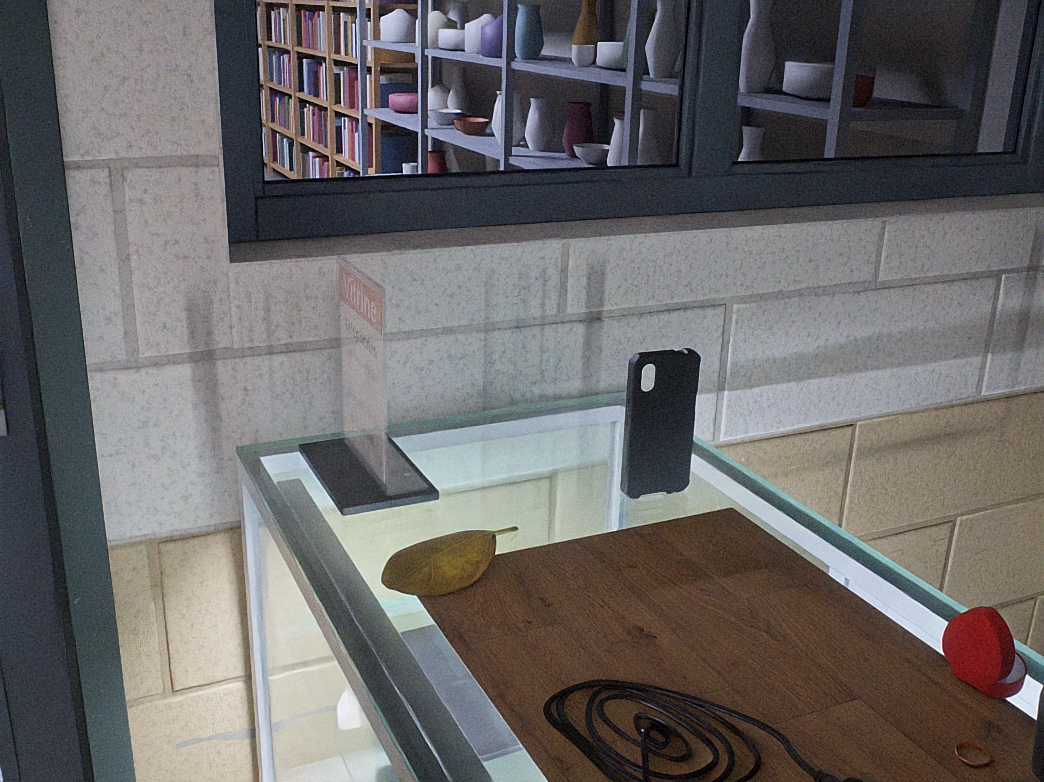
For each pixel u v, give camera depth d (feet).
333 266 3.910
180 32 3.438
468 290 4.175
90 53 3.346
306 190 4.124
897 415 5.444
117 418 3.758
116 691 4.061
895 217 4.986
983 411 5.708
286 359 3.954
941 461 5.693
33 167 3.360
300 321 3.924
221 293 3.770
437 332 4.191
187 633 4.136
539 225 4.529
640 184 4.709
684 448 3.574
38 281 3.475
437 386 4.258
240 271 3.770
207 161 3.616
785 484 5.248
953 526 5.926
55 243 3.460
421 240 4.184
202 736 4.312
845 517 5.516
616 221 4.661
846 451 5.356
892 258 5.072
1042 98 5.574
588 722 2.431
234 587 4.160
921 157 5.442
